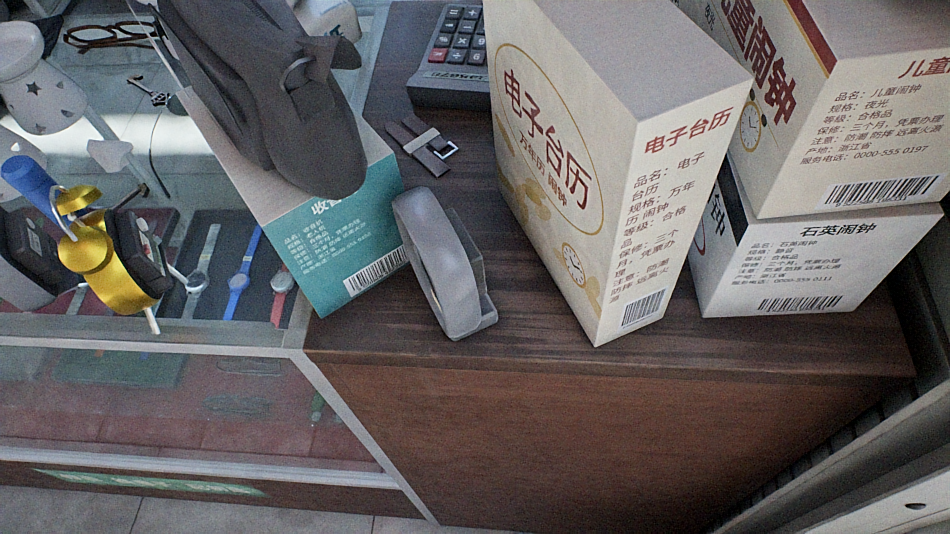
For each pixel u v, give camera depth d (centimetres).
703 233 51.8
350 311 57.8
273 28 36.3
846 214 41.3
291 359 59.2
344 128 40.7
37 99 72.8
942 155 37.0
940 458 47.6
